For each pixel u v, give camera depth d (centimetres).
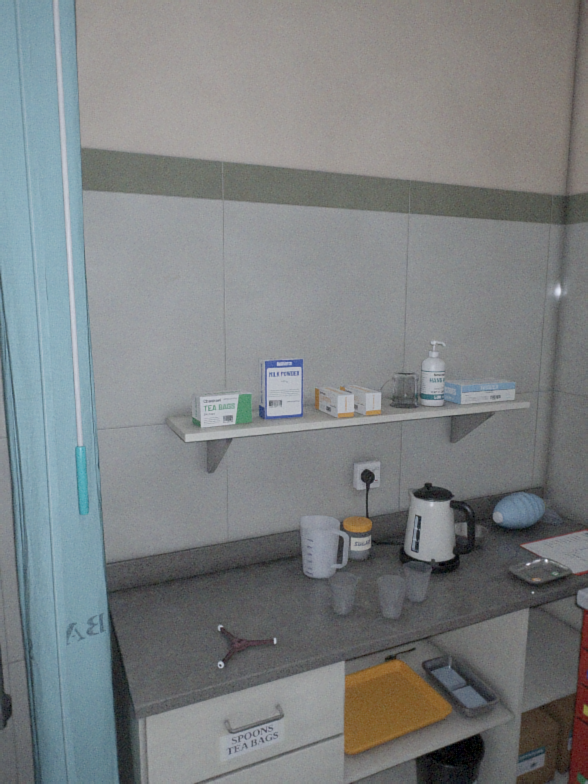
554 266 210.7
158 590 160.3
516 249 202.2
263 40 156.5
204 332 160.9
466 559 180.0
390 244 181.2
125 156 146.0
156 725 118.9
